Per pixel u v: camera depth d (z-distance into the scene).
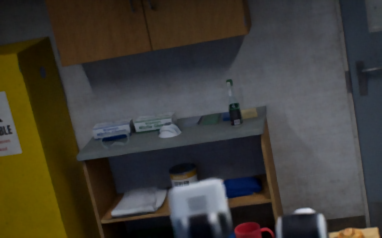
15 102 3.493
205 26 3.425
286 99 3.788
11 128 3.540
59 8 3.501
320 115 3.789
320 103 3.769
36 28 3.865
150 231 4.073
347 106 3.753
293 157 3.884
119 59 3.852
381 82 3.688
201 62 3.792
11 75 3.452
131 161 4.030
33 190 3.632
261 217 4.023
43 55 3.742
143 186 4.068
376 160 3.822
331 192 3.916
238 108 3.497
